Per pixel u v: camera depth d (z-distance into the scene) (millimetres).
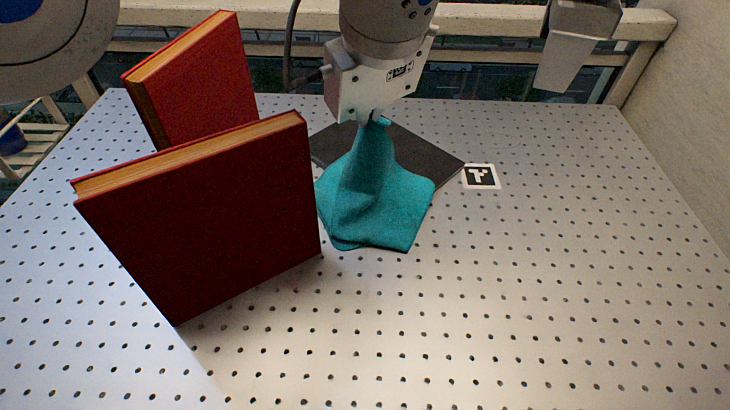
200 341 421
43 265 482
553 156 647
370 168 500
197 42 454
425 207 550
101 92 897
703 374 408
